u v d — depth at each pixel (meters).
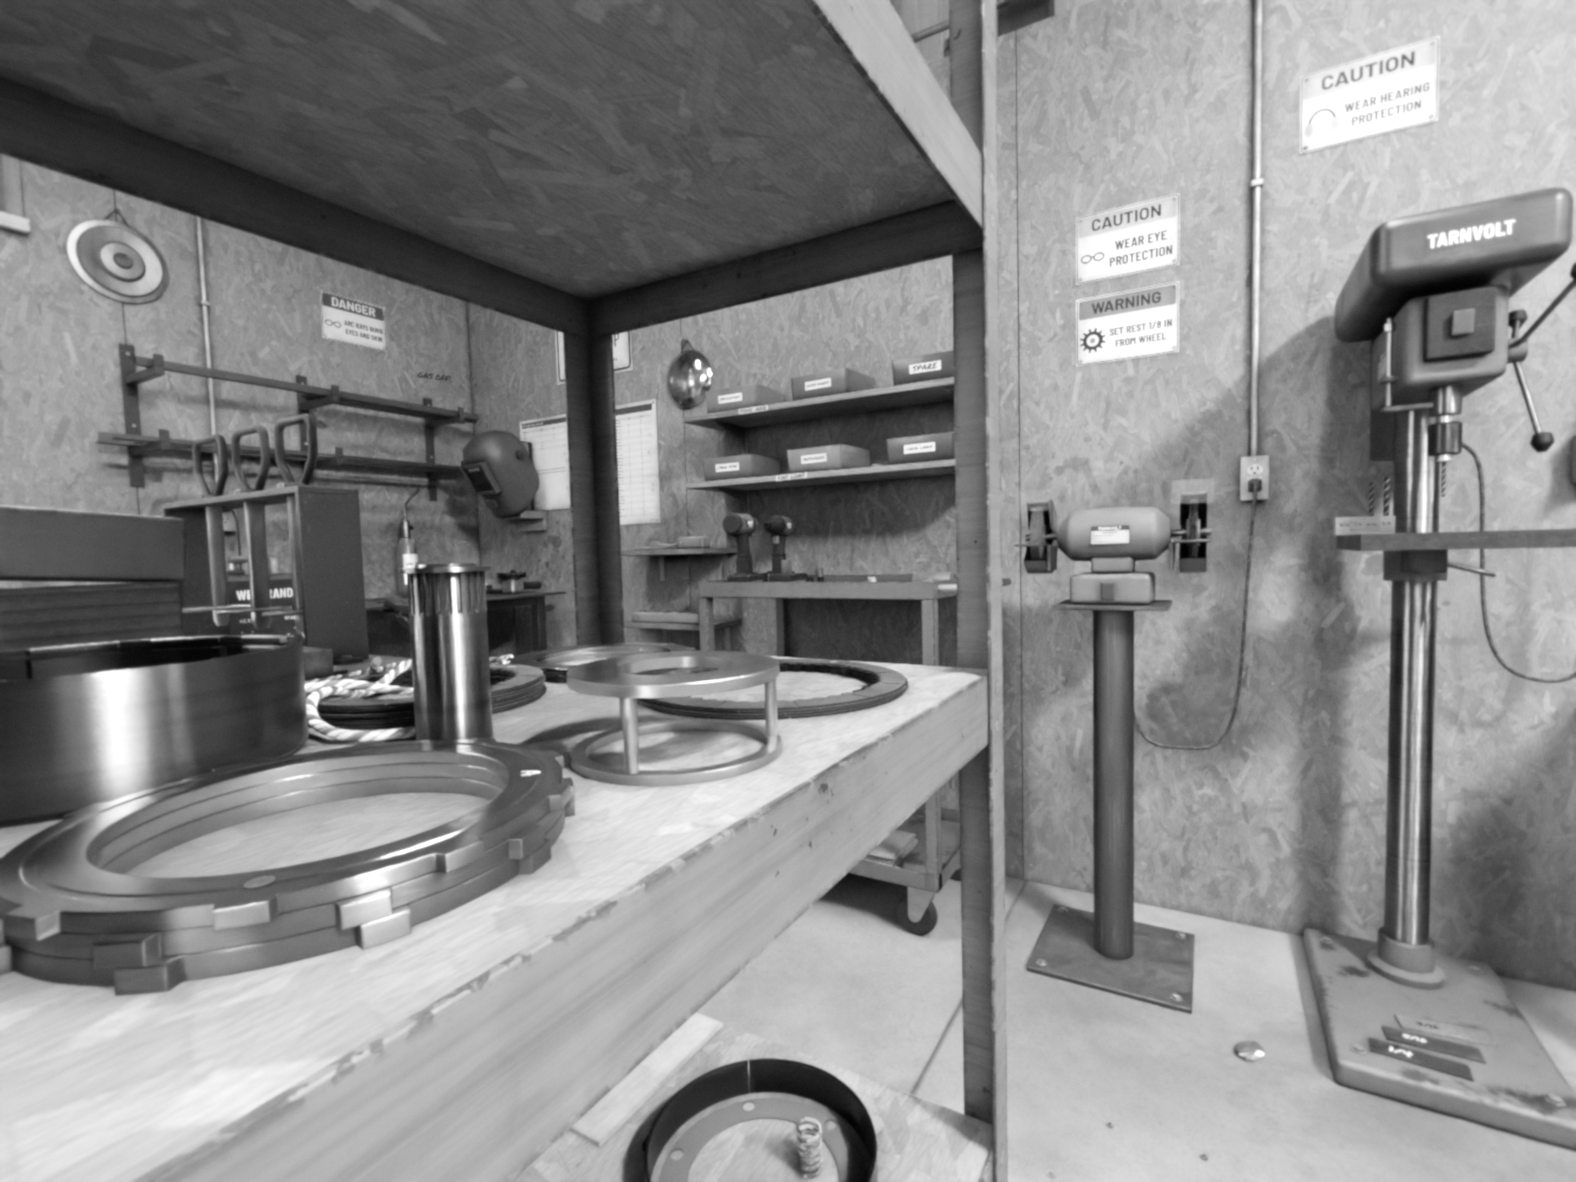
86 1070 0.149
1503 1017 1.414
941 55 2.260
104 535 0.661
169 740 0.322
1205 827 1.901
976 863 0.620
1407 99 1.607
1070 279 1.983
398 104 0.449
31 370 2.062
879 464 2.105
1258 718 1.826
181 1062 0.151
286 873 0.197
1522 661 1.572
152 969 0.175
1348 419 1.697
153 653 0.440
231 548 2.486
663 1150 0.609
